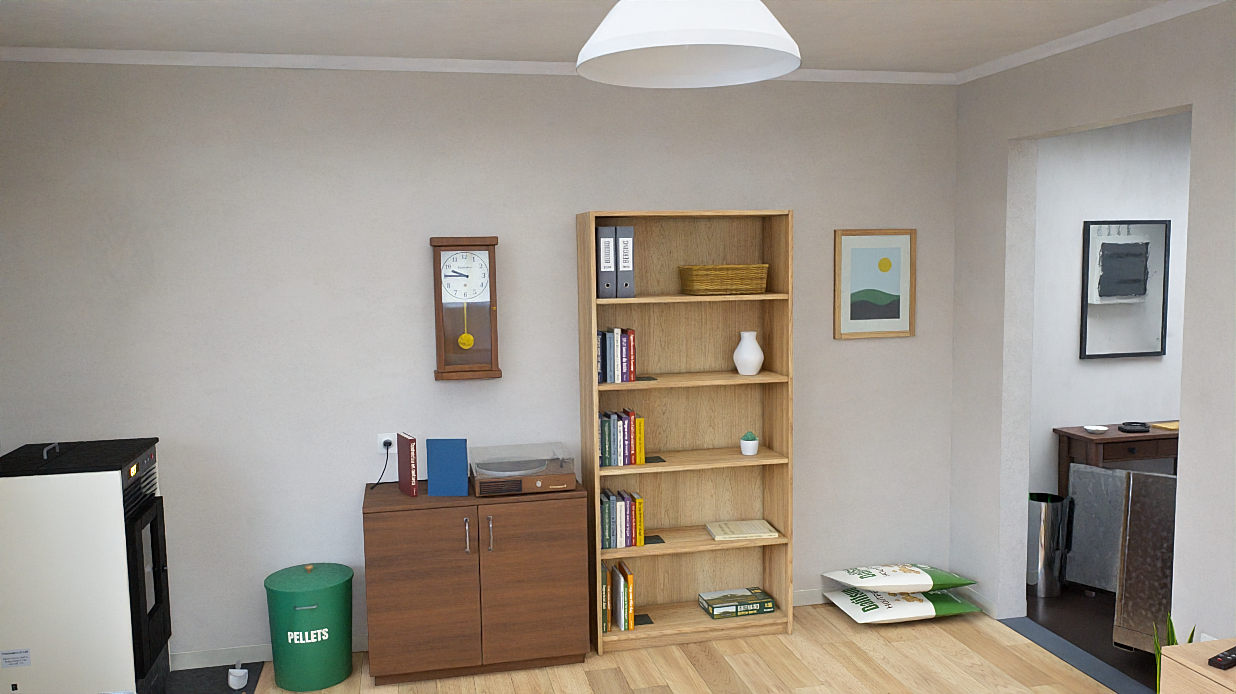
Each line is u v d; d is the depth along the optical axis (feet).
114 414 12.599
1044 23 11.494
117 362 12.550
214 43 11.826
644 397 14.165
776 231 13.797
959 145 14.865
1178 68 10.659
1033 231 13.902
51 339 12.350
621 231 12.950
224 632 13.165
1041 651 13.207
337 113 12.872
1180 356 16.230
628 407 14.125
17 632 10.383
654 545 13.571
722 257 14.235
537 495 12.564
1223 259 10.169
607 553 13.244
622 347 13.242
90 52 12.043
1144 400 16.150
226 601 13.133
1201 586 10.613
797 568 15.004
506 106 13.359
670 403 14.264
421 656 12.415
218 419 12.893
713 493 14.547
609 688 12.300
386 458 13.436
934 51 13.021
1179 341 16.198
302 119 12.781
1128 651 13.158
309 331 13.050
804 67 14.005
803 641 13.677
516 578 12.601
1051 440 15.817
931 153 14.862
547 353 13.808
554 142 13.553
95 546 10.478
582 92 13.576
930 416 15.278
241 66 12.538
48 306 12.307
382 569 12.200
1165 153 15.798
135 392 12.632
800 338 14.659
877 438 15.106
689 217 13.886
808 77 14.255
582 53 5.313
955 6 10.616
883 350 14.989
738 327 14.392
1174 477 12.345
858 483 15.104
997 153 13.931
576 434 14.014
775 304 13.937
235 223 12.714
